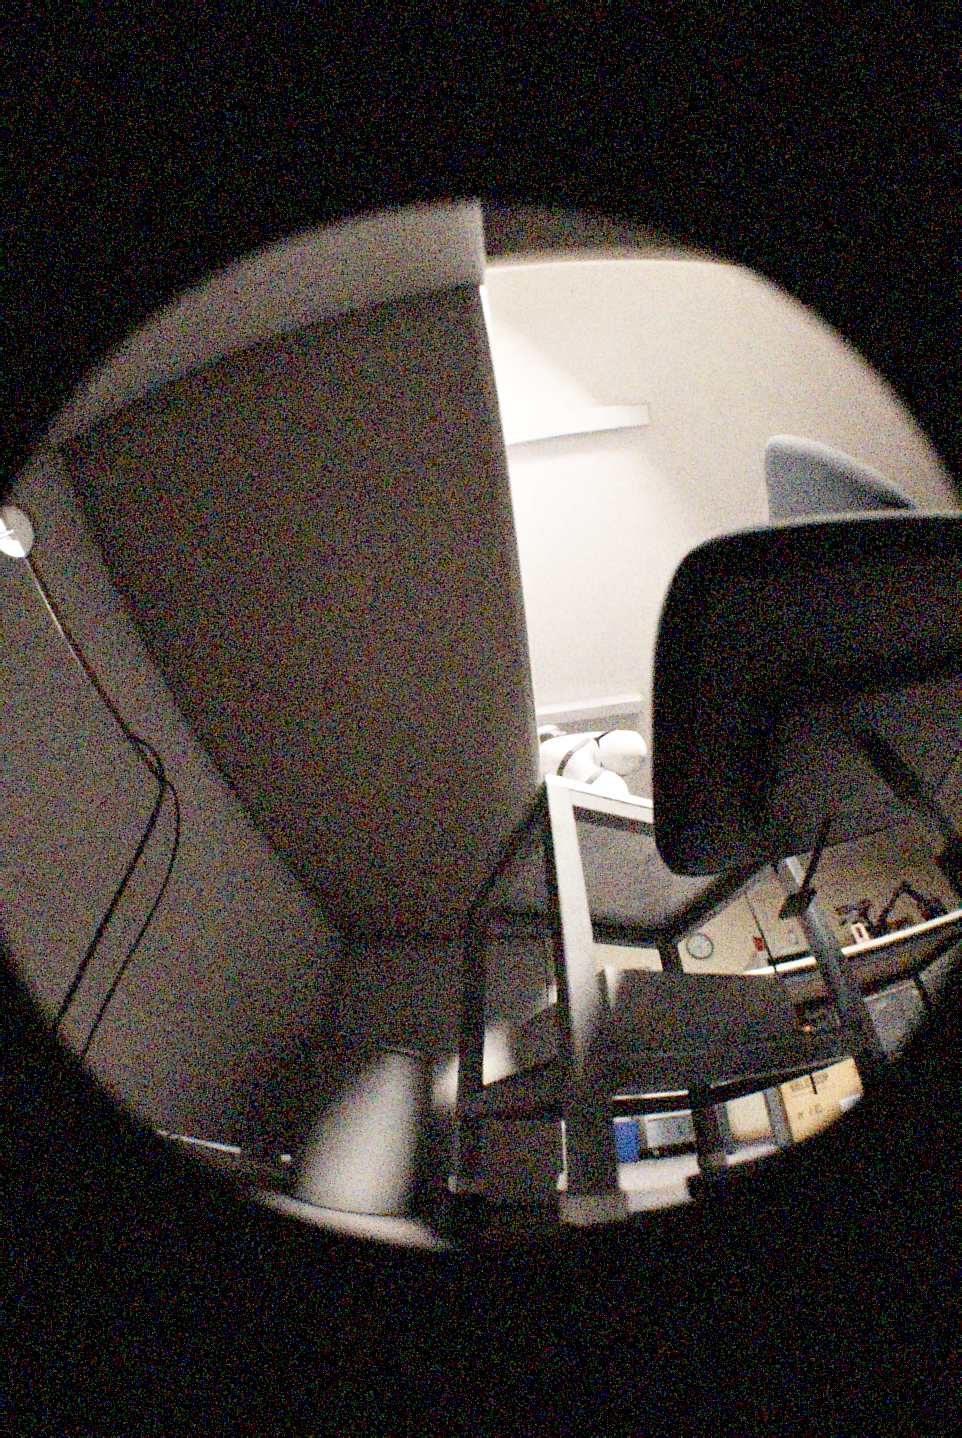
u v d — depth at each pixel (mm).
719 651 317
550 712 2921
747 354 1614
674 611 313
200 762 729
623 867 701
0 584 351
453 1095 817
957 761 3230
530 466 2081
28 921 350
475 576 543
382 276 280
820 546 265
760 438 1874
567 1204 221
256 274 214
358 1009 1015
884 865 4159
